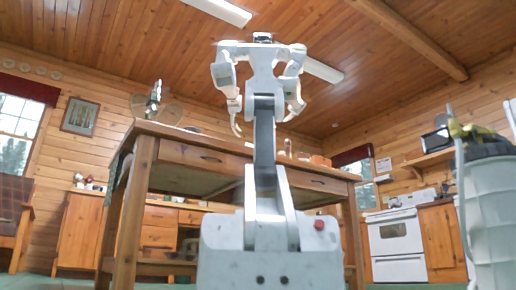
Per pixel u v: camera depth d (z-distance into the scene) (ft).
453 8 9.862
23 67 11.869
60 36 11.612
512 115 8.984
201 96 15.713
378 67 13.160
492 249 3.129
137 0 10.056
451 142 11.880
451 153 12.096
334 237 3.487
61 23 10.955
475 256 3.365
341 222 14.531
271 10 10.418
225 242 3.404
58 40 11.826
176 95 15.496
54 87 12.117
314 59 12.743
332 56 12.584
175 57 12.854
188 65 13.347
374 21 10.703
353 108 16.532
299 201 8.335
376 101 15.795
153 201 11.152
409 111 15.282
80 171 11.777
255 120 5.293
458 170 3.569
